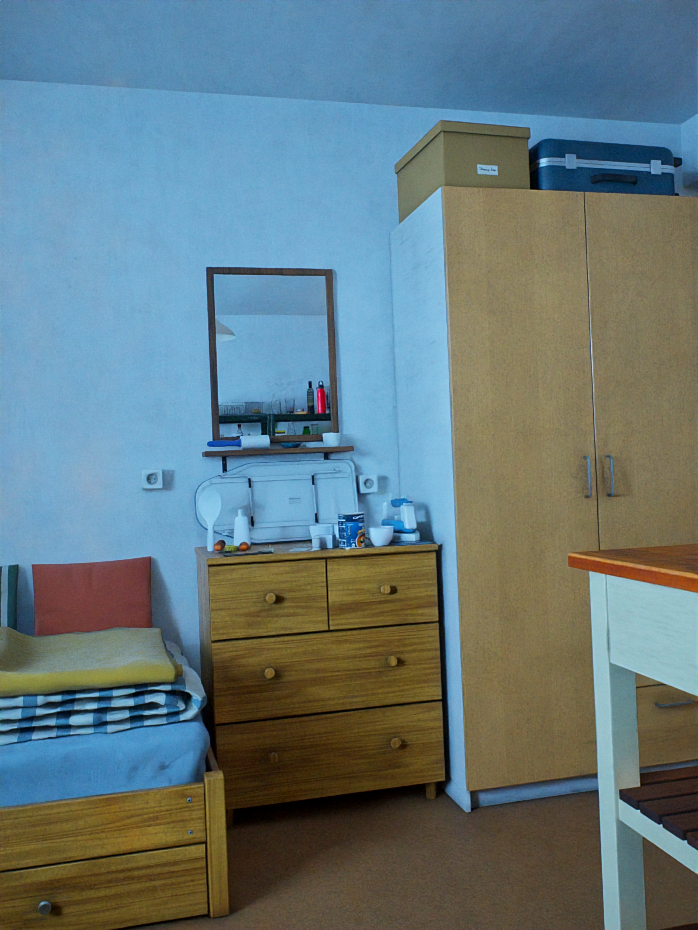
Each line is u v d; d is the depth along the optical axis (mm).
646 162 3084
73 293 3055
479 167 2900
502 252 2821
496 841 2555
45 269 3033
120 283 3095
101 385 3072
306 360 3243
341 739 2787
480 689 2772
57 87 3055
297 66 3003
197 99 3175
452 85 3203
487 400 2798
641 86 3278
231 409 3171
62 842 2097
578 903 2179
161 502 3115
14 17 2613
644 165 3078
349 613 2801
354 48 2891
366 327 3316
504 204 2826
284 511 3160
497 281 2815
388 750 2824
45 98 3045
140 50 2846
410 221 3088
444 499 2862
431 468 2971
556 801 2836
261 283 3207
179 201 3152
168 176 3144
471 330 2789
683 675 1512
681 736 2948
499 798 2835
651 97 3382
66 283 3050
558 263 2870
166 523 3118
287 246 3247
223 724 2710
